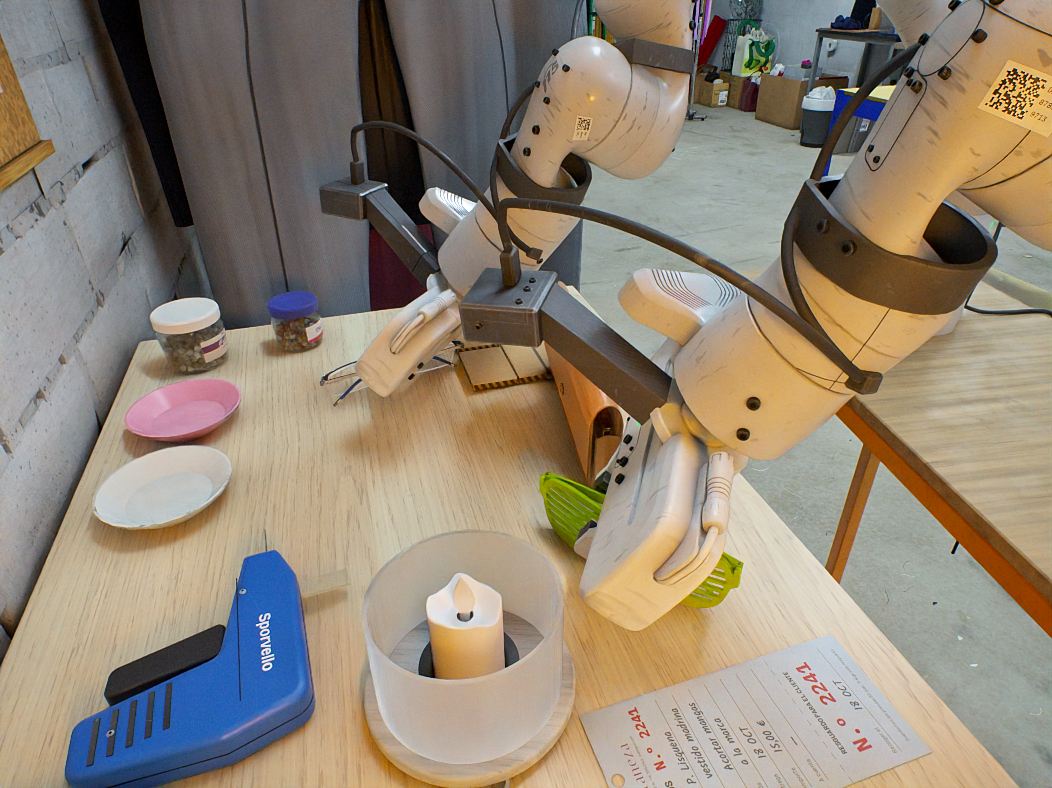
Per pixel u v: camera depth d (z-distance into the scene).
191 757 0.323
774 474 1.910
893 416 0.644
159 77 0.769
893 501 1.806
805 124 5.323
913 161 0.234
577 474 0.529
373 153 0.978
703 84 7.026
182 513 0.489
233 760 0.333
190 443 0.571
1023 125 0.210
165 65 0.755
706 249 3.449
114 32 0.783
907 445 0.607
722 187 4.422
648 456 0.368
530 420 0.593
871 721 0.351
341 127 0.839
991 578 1.575
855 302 0.268
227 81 0.761
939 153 0.225
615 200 4.208
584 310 0.357
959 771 0.330
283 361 0.691
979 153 0.219
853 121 5.059
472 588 0.352
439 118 0.857
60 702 0.368
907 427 0.629
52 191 0.603
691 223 3.806
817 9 6.151
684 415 0.359
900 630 1.455
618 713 0.357
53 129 0.631
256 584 0.404
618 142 0.447
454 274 0.533
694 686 0.370
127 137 0.863
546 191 0.468
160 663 0.365
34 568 0.468
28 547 0.465
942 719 0.353
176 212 0.910
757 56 6.648
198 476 0.525
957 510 0.552
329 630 0.406
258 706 0.336
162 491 0.510
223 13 0.732
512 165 0.472
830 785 0.324
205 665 0.357
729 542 0.464
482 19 0.814
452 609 0.345
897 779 0.327
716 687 0.369
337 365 0.682
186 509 0.492
